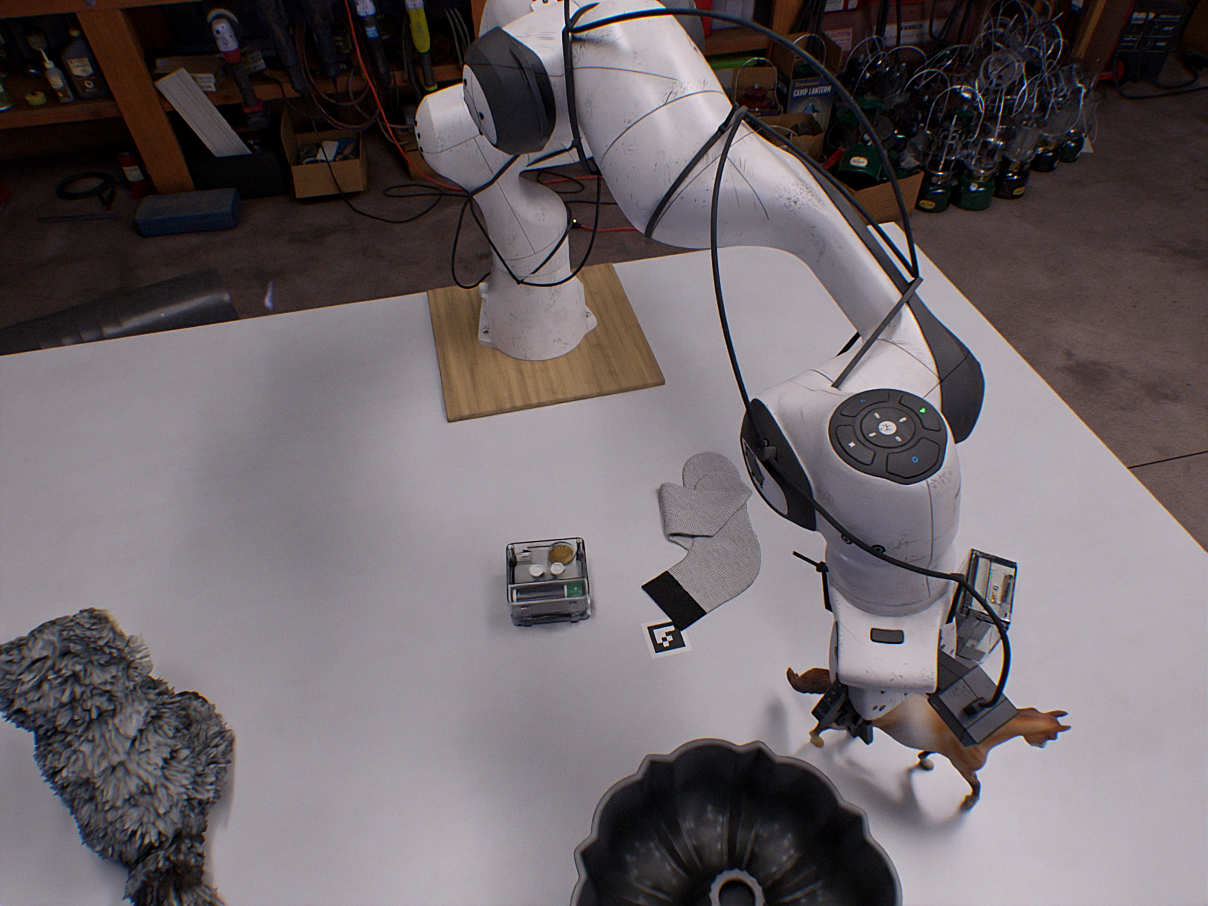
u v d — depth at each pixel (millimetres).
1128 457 2231
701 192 571
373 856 744
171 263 2964
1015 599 924
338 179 3180
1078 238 2992
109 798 687
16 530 1015
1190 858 733
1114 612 910
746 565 957
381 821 765
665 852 733
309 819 767
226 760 800
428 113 952
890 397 500
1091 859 733
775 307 1312
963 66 3358
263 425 1139
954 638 652
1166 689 846
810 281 1361
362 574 961
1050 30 3149
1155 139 3524
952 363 565
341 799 780
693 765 731
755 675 863
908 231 551
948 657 603
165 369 1227
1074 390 2421
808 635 896
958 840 746
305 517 1023
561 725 828
